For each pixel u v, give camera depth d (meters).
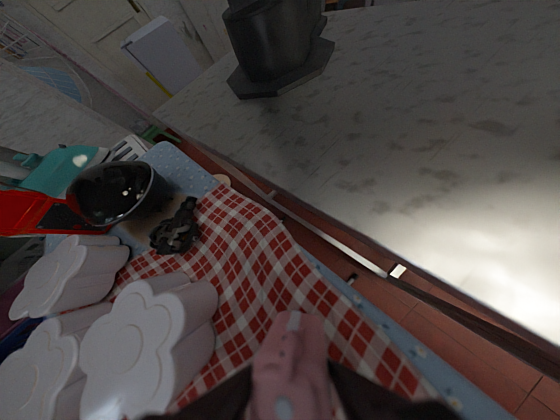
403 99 0.155
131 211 0.167
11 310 0.153
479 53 0.152
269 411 0.062
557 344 0.072
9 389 0.119
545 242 0.086
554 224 0.088
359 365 0.101
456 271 0.091
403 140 0.136
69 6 1.033
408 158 0.128
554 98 0.116
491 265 0.088
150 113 1.691
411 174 0.122
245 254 0.156
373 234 0.112
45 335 0.132
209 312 0.130
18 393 0.115
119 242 0.213
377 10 0.241
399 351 0.098
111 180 0.157
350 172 0.138
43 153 0.356
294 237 0.982
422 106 0.145
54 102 0.319
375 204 0.120
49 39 1.056
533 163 0.103
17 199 0.161
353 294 0.119
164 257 0.183
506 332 0.253
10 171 0.255
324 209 0.130
